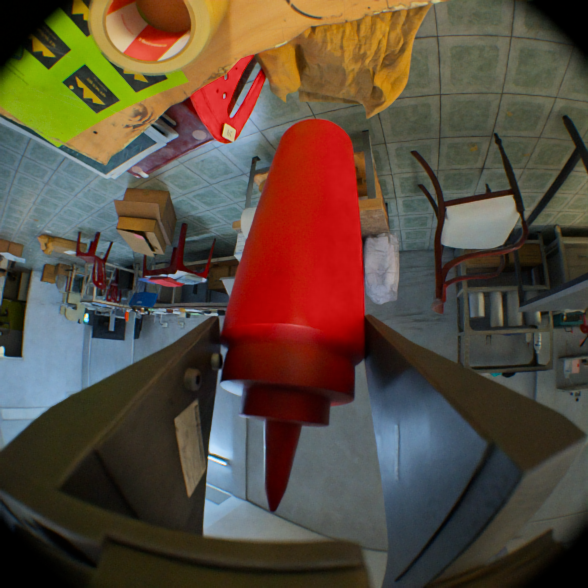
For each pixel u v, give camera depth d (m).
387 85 0.557
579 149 0.624
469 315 2.401
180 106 0.504
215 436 3.392
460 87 0.758
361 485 2.482
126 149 0.573
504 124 0.871
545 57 0.440
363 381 2.744
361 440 2.610
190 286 4.089
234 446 3.193
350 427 2.693
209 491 3.213
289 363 0.071
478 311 2.079
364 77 0.537
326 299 0.080
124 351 4.674
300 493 2.737
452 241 1.275
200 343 0.076
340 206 0.107
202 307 2.863
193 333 0.077
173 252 3.015
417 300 2.666
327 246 0.091
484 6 0.372
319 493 2.647
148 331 4.393
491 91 0.719
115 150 0.332
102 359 5.081
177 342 0.070
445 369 0.054
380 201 1.002
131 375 0.050
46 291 4.694
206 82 0.233
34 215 1.848
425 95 0.855
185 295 4.104
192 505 0.056
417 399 0.055
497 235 1.105
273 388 0.075
